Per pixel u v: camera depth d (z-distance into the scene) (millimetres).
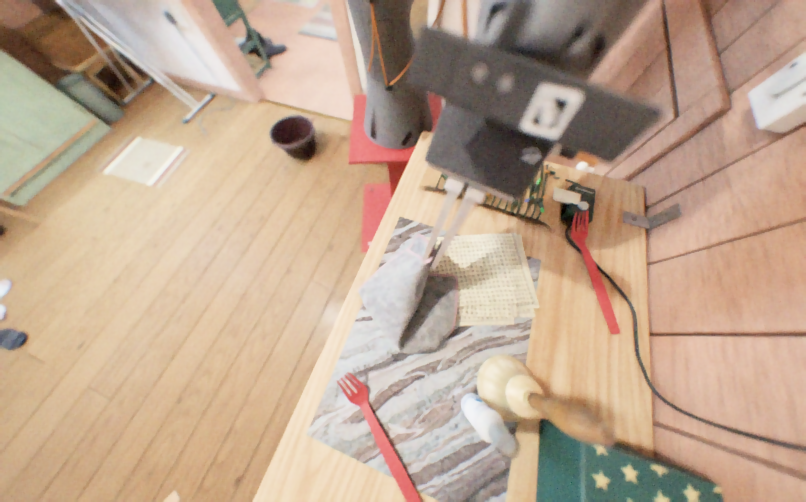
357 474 264
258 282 1151
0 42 1342
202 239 1251
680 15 452
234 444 898
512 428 277
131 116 1647
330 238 1238
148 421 934
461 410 285
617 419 279
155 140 1549
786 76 245
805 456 178
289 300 1113
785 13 289
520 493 255
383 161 668
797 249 216
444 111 175
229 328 1068
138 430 922
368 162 670
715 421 231
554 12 118
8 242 1268
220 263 1194
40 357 1036
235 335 1055
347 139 1517
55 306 1124
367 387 297
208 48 1388
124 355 1032
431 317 300
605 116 100
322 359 312
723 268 265
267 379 983
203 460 881
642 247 365
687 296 291
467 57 104
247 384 978
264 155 1477
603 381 295
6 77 1193
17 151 1289
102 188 1400
